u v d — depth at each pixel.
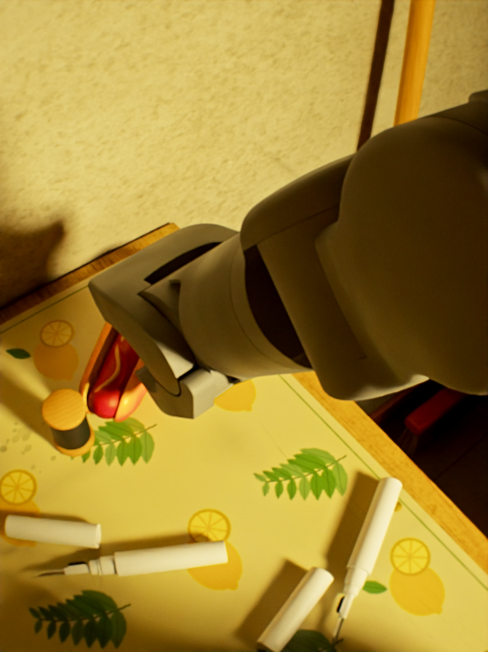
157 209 0.569
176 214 0.589
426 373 0.164
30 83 0.404
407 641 0.375
